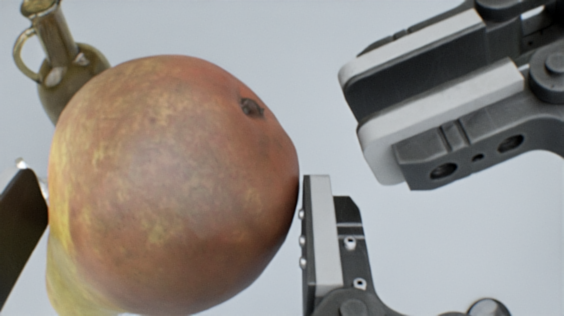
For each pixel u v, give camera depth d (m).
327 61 0.541
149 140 0.083
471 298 0.391
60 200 0.090
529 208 0.450
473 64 0.098
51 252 0.117
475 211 0.443
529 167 0.480
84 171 0.083
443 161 0.084
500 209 0.446
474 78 0.083
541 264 0.413
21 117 0.460
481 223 0.436
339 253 0.083
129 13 0.563
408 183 0.093
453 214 0.439
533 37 0.101
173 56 0.103
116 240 0.083
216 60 0.527
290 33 0.563
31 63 0.505
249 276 0.098
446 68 0.098
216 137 0.088
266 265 0.103
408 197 0.446
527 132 0.081
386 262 0.406
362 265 0.086
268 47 0.545
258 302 0.377
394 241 0.419
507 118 0.079
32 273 0.367
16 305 0.349
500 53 0.098
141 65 0.097
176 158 0.083
